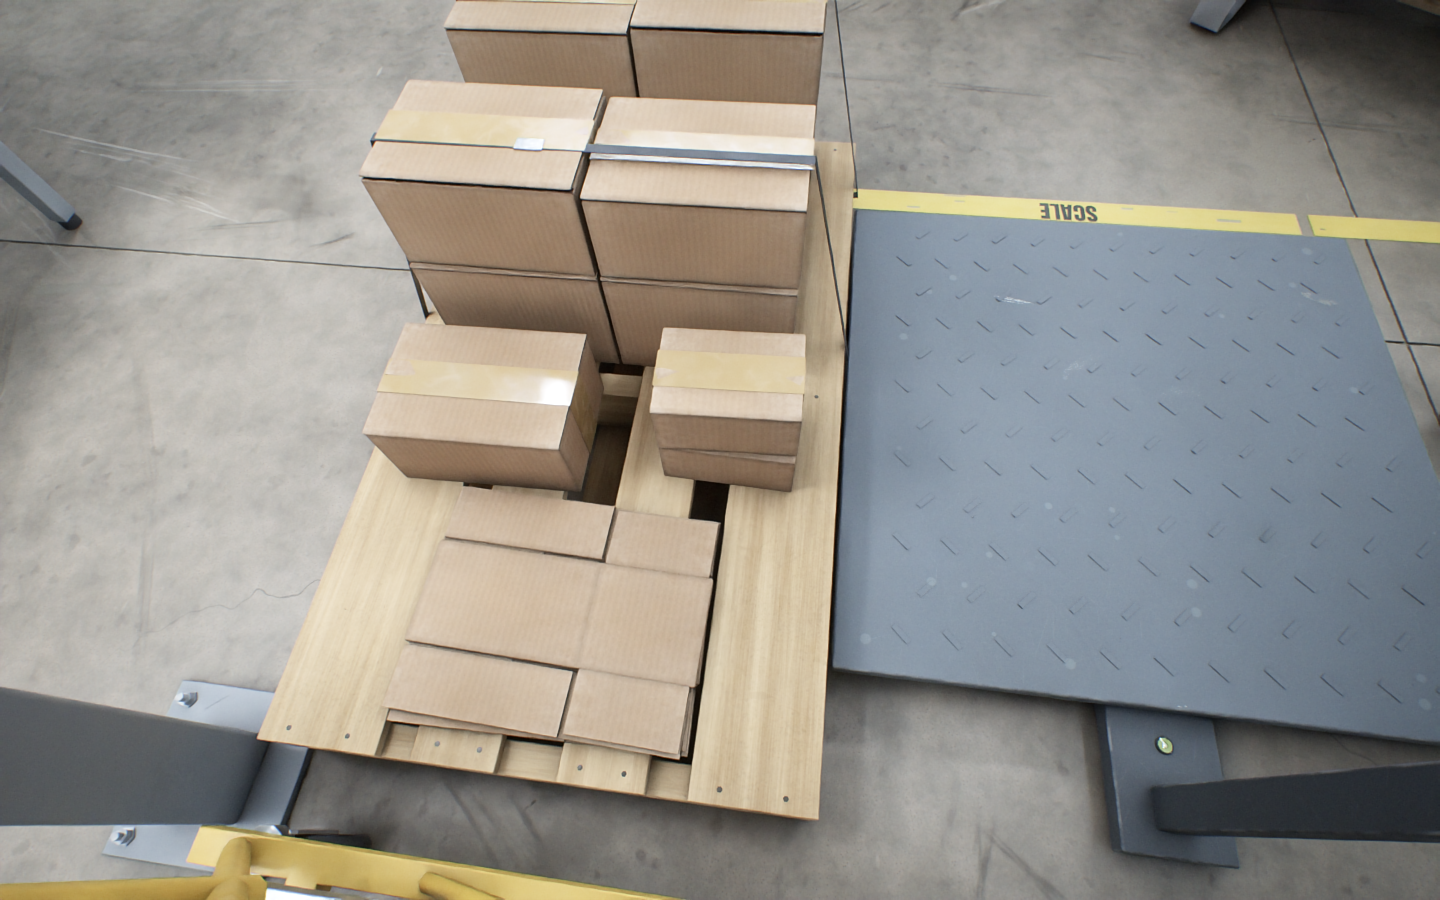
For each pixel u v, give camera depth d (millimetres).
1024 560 861
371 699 763
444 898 603
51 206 1255
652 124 749
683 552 810
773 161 700
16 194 1357
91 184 1362
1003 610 833
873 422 961
